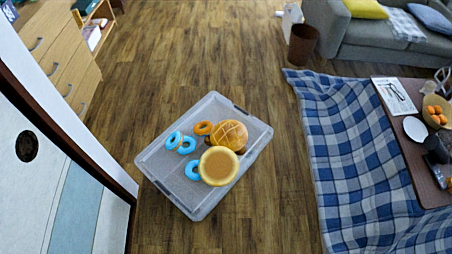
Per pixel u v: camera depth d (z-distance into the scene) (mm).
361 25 1524
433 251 955
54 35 1076
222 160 936
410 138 980
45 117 529
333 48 1583
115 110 1548
